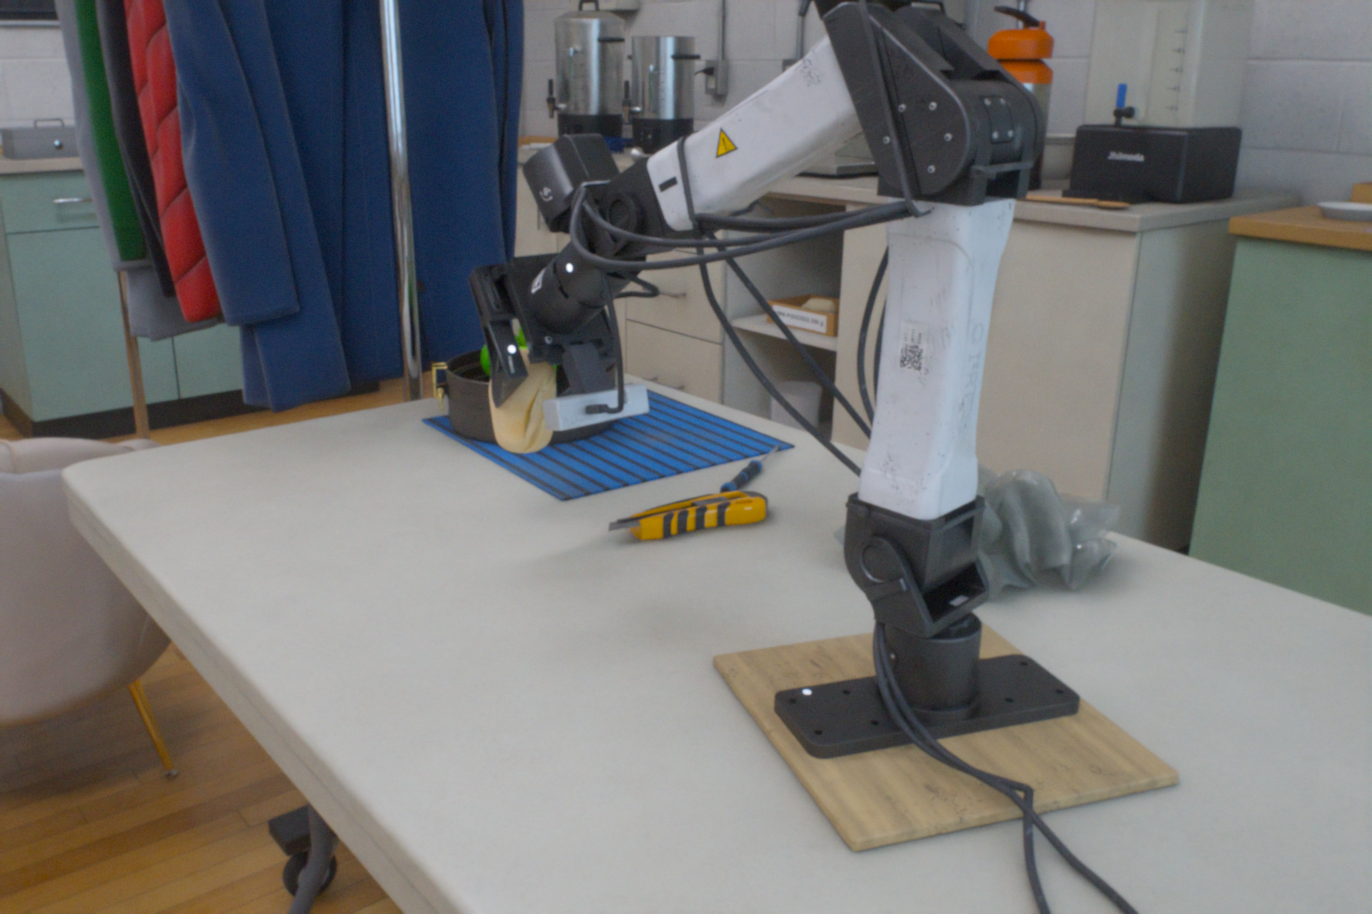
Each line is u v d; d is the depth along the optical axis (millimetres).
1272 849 661
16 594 1600
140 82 1542
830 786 703
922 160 652
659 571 1021
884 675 731
